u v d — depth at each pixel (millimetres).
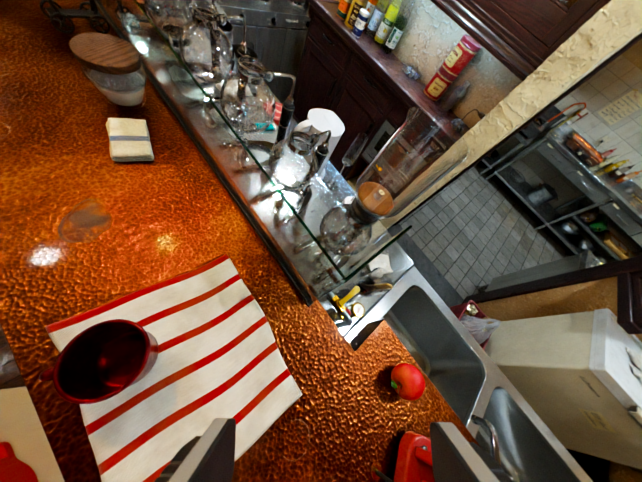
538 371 1143
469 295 2084
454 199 2730
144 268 392
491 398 852
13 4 545
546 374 1120
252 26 1529
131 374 323
